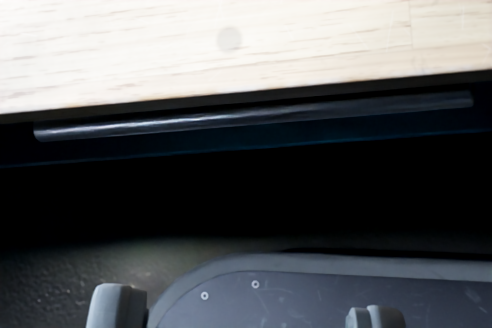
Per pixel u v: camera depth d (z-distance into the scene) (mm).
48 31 573
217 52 542
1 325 1561
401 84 534
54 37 571
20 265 1564
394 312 266
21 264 1563
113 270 1518
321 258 1177
